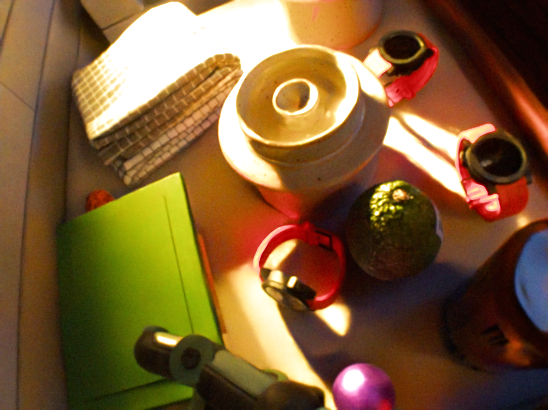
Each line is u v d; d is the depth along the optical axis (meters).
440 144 0.332
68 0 0.606
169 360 0.104
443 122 0.340
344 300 0.300
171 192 0.305
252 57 0.446
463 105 0.341
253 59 0.444
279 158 0.275
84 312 0.279
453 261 0.287
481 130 0.266
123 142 0.372
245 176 0.286
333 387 0.252
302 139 0.281
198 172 0.396
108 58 0.427
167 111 0.374
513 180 0.239
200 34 0.390
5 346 0.290
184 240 0.283
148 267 0.280
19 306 0.324
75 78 0.435
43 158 0.426
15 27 0.439
